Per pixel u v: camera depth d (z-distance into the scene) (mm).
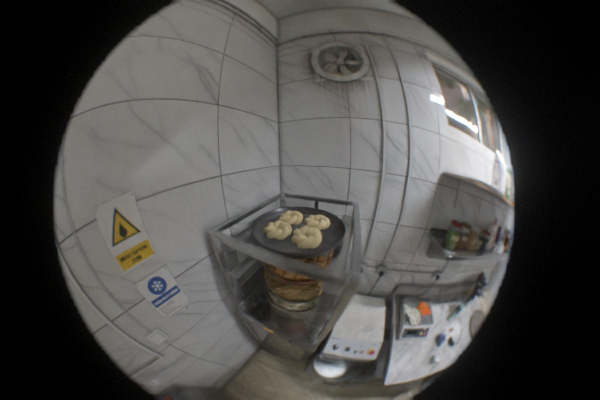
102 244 104
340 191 762
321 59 519
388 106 449
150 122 201
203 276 451
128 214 194
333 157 717
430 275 525
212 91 347
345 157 684
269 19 309
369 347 399
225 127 460
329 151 716
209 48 222
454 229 376
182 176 350
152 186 261
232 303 613
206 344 393
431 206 476
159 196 287
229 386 361
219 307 523
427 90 242
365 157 628
